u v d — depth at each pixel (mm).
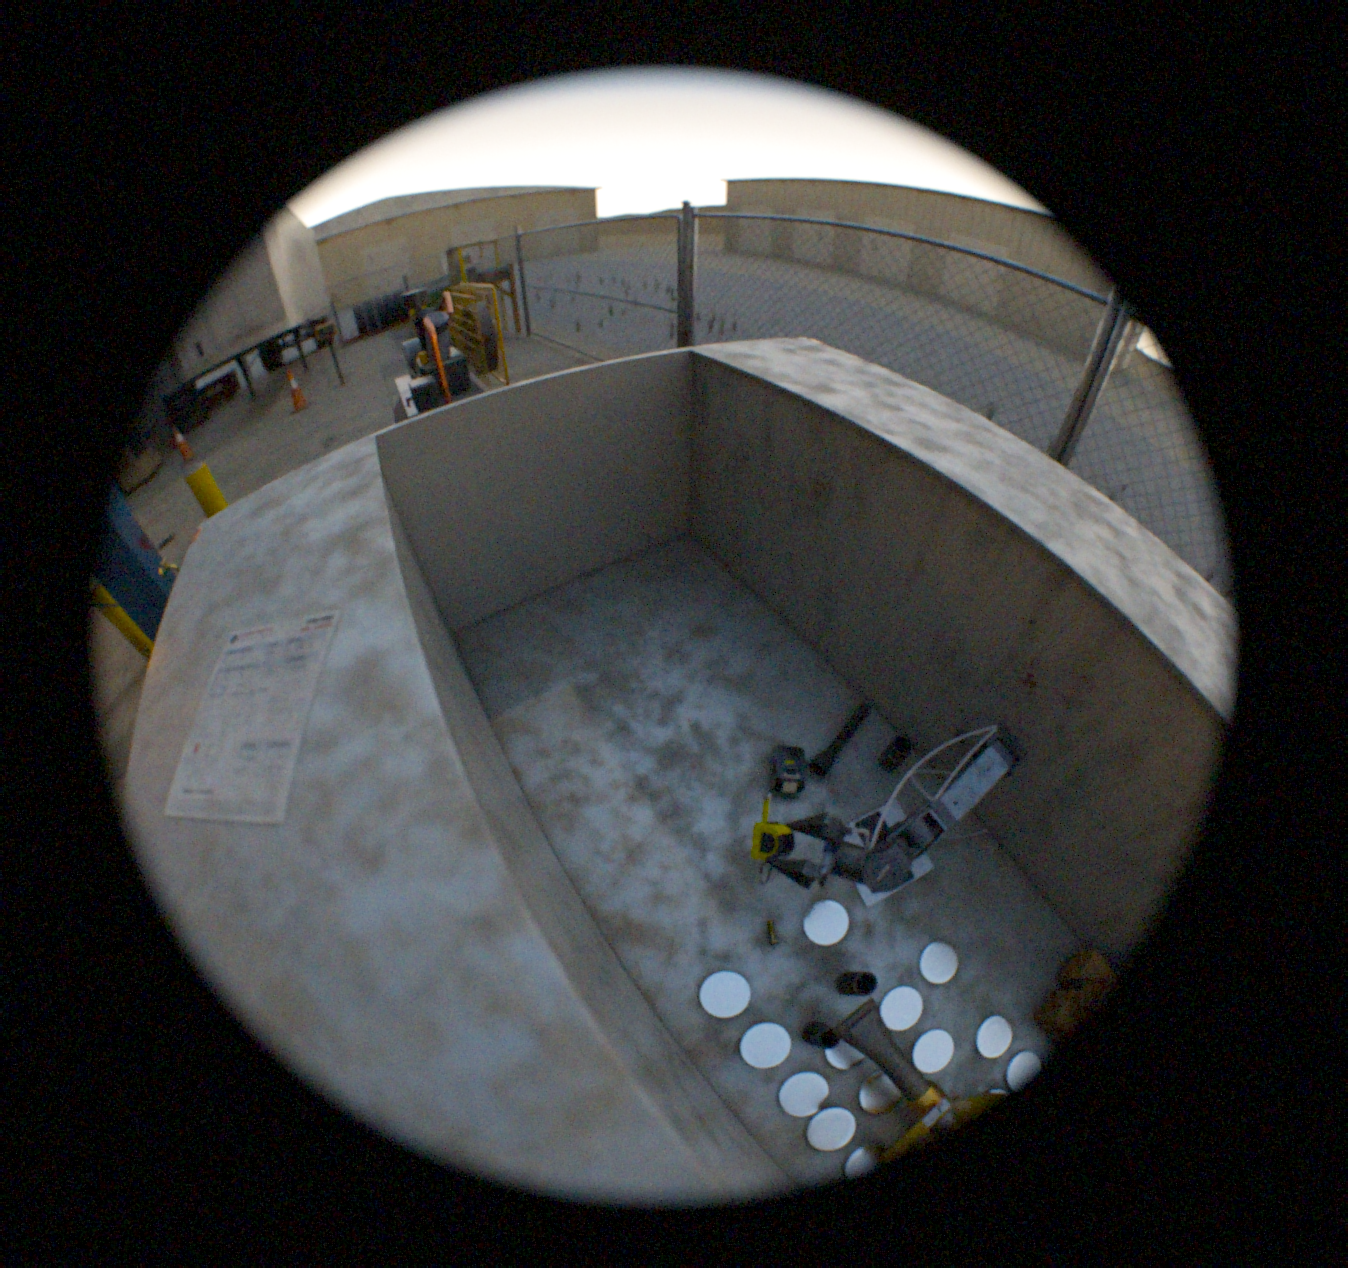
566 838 962
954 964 712
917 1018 647
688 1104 331
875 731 1126
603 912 855
